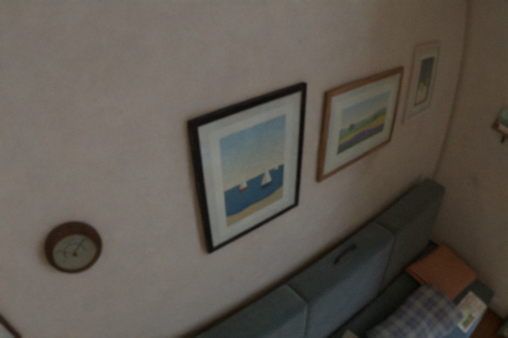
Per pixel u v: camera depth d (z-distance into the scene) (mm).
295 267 1631
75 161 736
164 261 1069
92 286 931
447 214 2357
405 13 1230
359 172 1565
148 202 924
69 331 947
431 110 1800
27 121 619
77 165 744
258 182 1140
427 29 1393
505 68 1557
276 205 1262
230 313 1483
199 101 873
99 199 823
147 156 855
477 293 1821
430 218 2024
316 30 993
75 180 757
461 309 1747
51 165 700
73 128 698
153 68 753
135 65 723
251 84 947
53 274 823
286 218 1369
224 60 858
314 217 1503
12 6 477
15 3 478
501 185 1858
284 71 997
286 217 1366
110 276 958
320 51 1045
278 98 1008
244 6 811
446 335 1601
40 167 684
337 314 1702
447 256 1986
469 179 2095
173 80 799
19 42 528
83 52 634
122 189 853
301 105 1083
